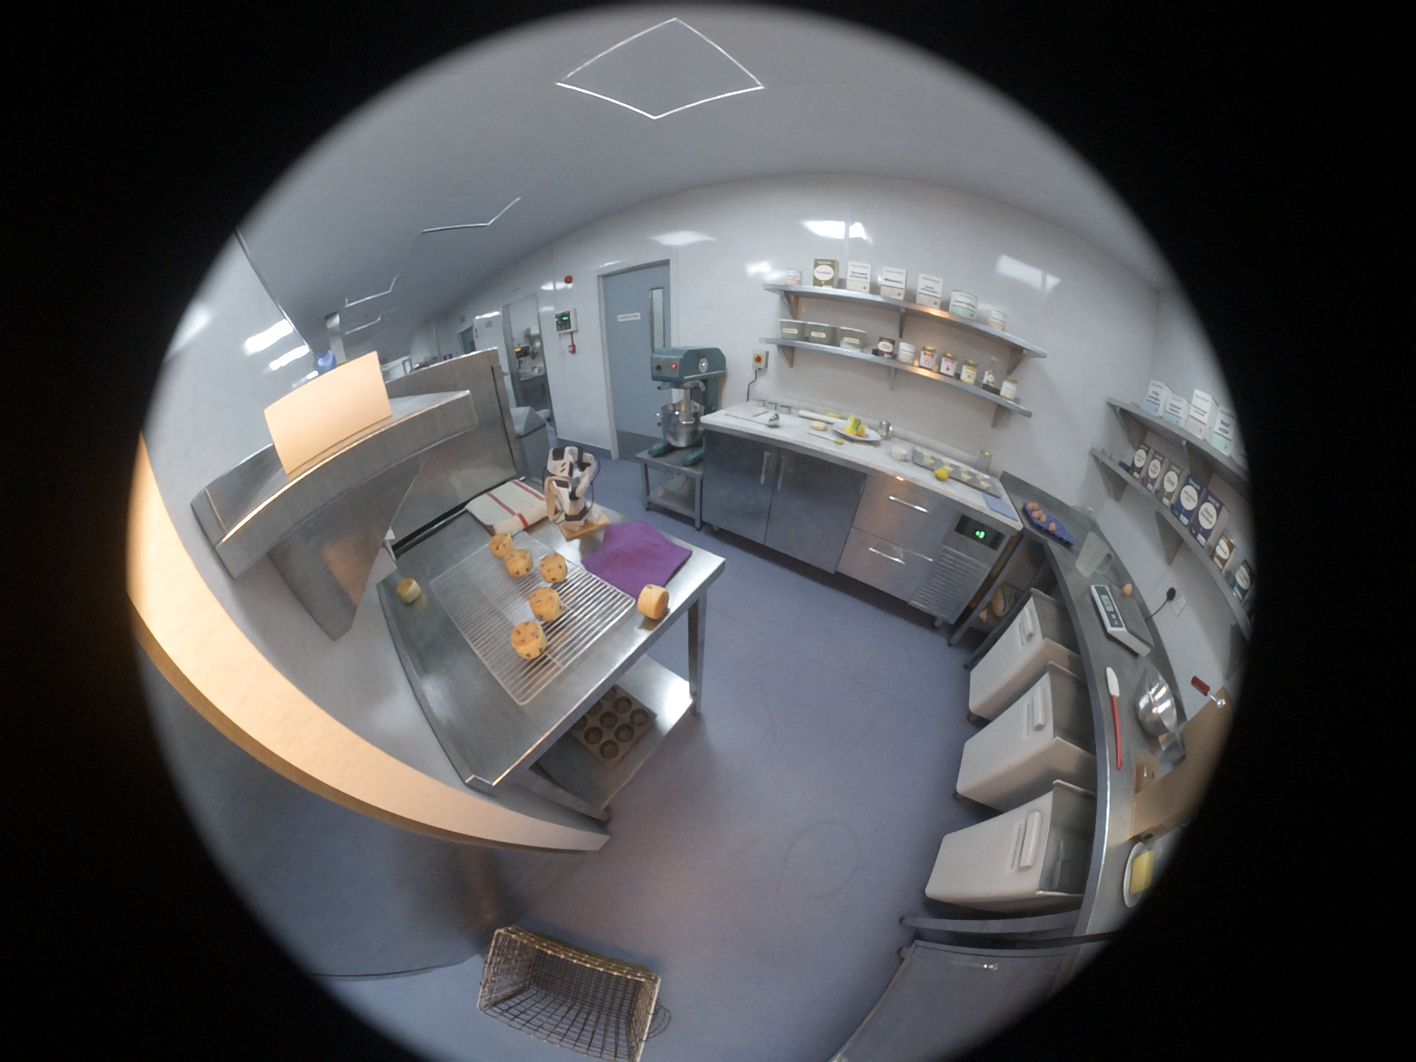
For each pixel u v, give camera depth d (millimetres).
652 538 788
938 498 1209
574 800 676
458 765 336
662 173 1083
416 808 230
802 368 1855
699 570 753
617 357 2760
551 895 713
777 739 1250
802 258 1382
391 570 437
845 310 1461
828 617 1777
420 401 230
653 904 731
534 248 2216
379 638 413
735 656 1594
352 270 883
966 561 1285
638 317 2367
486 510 947
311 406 125
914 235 914
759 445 1685
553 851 597
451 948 286
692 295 1936
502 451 1051
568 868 715
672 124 569
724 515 2122
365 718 200
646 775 1136
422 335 4496
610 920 667
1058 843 312
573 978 444
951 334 1162
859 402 1761
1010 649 971
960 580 1351
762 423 1680
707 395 2160
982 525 1147
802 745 1220
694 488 2672
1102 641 466
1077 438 901
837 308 1480
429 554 805
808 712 1340
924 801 931
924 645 1576
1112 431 684
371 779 177
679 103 409
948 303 1062
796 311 1613
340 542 214
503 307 3173
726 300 1835
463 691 488
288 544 158
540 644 535
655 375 1893
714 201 1350
